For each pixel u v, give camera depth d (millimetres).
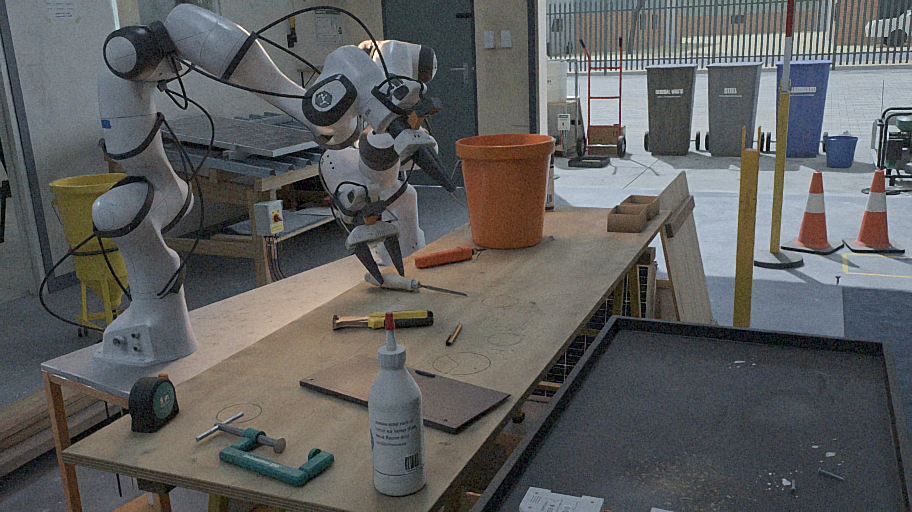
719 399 1212
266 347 1546
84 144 4777
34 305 4420
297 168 4592
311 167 4761
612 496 972
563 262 2030
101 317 3943
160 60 1620
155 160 1755
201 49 1607
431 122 7233
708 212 5948
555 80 8668
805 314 3814
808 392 1224
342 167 1919
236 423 1243
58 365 1824
